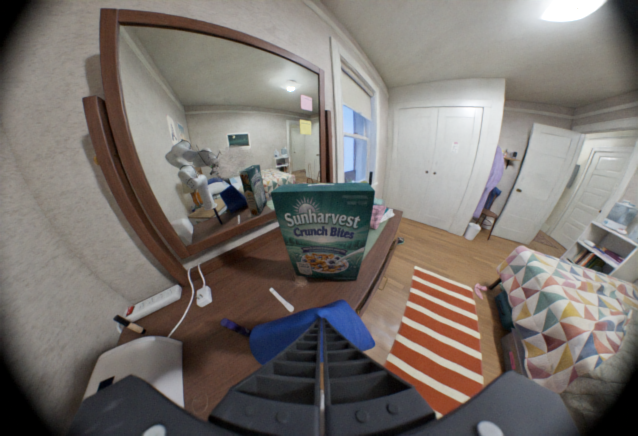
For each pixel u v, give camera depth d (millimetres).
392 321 605
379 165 1638
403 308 674
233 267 345
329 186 215
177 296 181
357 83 867
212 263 308
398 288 853
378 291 872
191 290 225
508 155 713
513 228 735
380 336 527
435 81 865
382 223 573
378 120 1237
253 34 212
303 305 246
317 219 223
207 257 352
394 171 1856
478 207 1017
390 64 827
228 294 248
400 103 1338
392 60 757
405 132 1499
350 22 409
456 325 394
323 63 487
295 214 226
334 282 308
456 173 1140
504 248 728
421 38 397
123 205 97
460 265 840
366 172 1550
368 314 698
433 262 1004
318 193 200
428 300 659
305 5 238
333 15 358
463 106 769
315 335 65
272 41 270
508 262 359
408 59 680
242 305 227
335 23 399
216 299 225
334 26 395
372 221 530
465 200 1114
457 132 959
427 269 949
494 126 581
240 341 145
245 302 237
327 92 587
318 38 390
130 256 131
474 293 525
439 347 328
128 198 106
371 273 322
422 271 940
